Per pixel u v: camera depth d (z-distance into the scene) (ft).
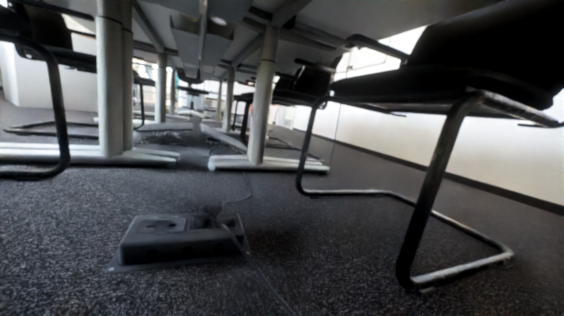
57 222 1.518
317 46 3.756
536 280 1.740
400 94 1.611
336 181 3.704
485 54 2.118
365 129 8.453
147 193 2.166
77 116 6.164
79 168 2.517
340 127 9.970
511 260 1.874
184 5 2.306
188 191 2.365
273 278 1.322
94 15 4.049
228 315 1.044
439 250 1.965
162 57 5.805
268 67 3.102
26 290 1.010
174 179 2.644
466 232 2.353
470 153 5.136
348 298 1.261
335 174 4.189
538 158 4.104
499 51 2.013
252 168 3.401
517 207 3.895
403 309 1.245
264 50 3.106
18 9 3.123
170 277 1.209
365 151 8.348
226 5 2.277
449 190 4.371
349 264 1.568
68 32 4.370
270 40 3.040
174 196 2.195
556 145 3.908
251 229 1.819
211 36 3.349
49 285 1.051
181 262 1.319
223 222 1.523
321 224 2.099
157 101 6.006
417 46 2.720
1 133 3.393
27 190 1.869
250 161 3.435
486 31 2.178
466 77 1.187
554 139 3.935
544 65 1.661
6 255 1.182
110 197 1.974
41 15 3.794
